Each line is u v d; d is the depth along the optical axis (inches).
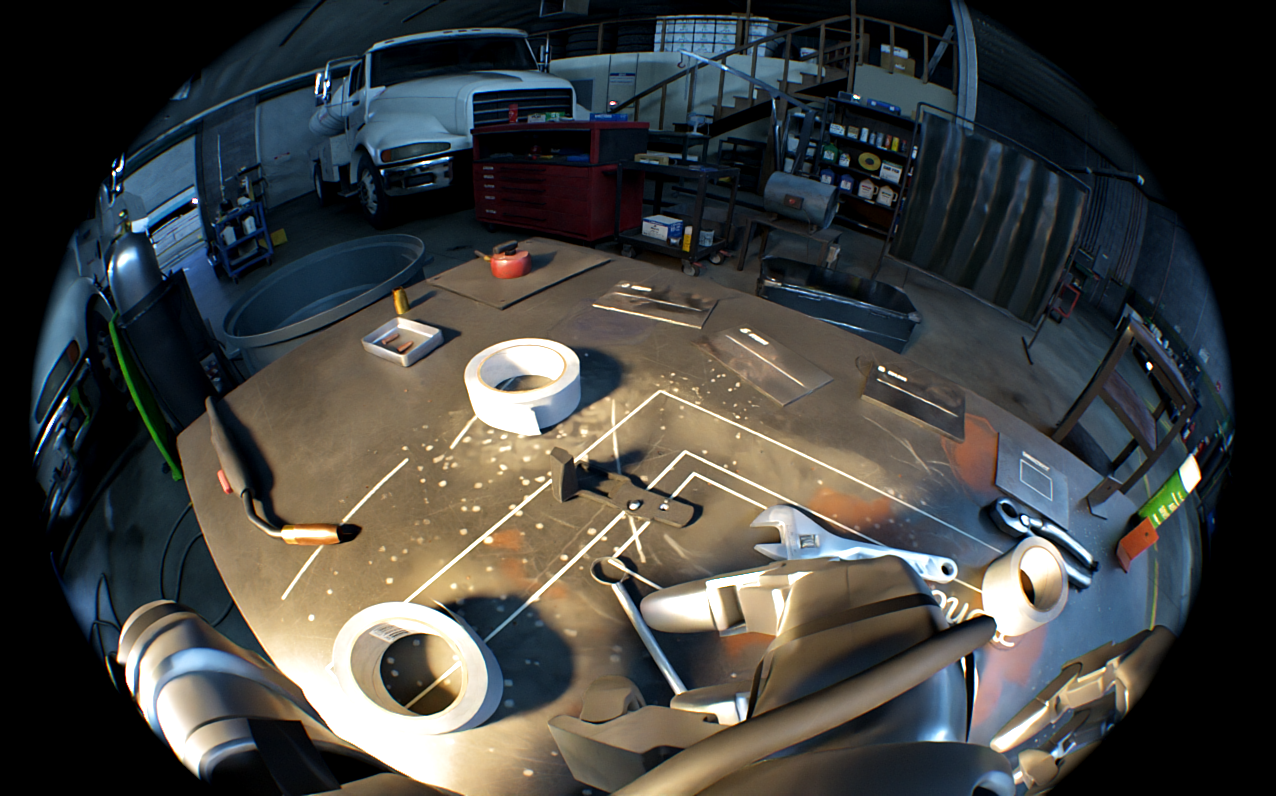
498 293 24.07
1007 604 9.49
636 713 3.39
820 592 3.34
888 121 116.49
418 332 21.12
